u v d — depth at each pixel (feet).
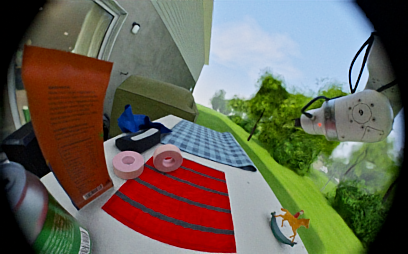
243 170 1.176
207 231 0.382
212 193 0.670
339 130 0.198
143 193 0.460
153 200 0.450
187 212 0.463
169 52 7.837
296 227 0.291
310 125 0.384
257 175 1.166
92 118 0.184
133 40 3.466
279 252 0.245
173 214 0.418
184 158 0.972
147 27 3.628
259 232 0.407
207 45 17.492
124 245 0.176
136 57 4.542
